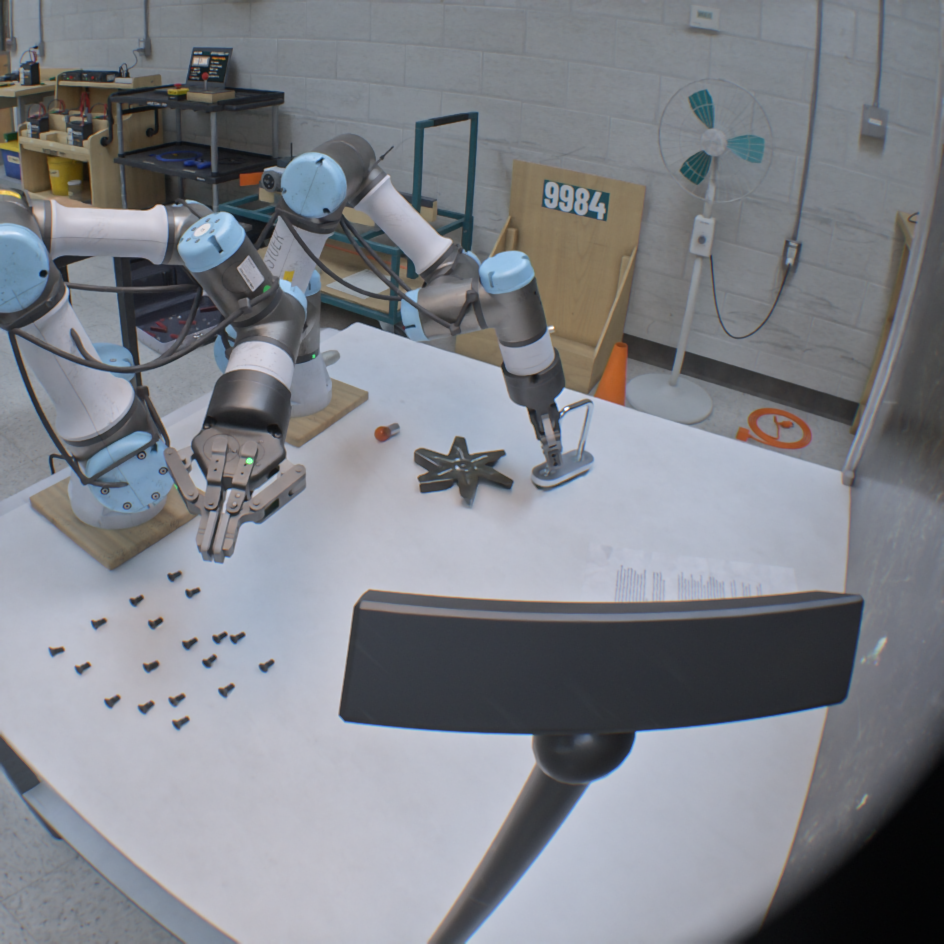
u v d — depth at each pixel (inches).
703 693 4.54
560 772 5.26
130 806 18.45
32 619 26.52
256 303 26.30
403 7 122.43
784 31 81.44
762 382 97.64
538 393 32.62
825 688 4.27
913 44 67.73
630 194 104.53
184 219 29.07
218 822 18.21
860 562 24.55
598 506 34.34
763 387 97.67
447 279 33.94
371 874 16.31
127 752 20.72
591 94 105.23
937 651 11.74
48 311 23.47
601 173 108.07
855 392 86.64
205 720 22.53
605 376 87.09
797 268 89.89
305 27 137.83
